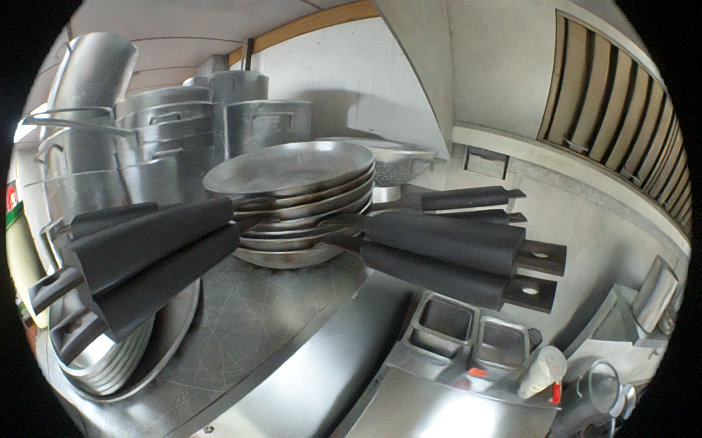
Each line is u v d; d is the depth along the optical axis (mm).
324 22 647
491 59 318
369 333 389
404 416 388
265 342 170
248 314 198
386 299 415
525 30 206
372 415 407
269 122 431
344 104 773
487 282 82
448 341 431
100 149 251
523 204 539
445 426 336
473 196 221
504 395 340
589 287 416
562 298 502
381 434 362
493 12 218
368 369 575
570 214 440
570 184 415
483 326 466
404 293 618
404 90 634
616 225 310
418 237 118
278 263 231
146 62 648
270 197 196
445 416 357
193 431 69
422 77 214
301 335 182
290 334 183
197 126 333
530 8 152
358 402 551
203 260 89
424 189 665
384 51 608
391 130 714
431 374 457
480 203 219
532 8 148
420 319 532
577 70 182
